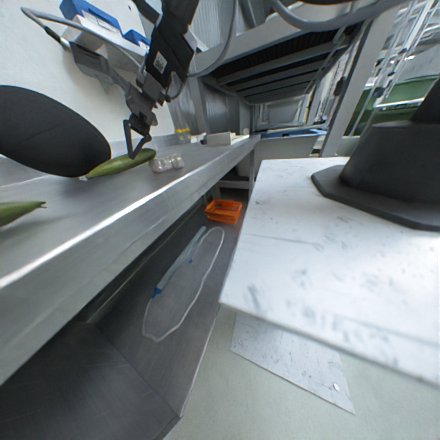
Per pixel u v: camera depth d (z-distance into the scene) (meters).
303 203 0.161
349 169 0.174
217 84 1.184
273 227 0.131
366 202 0.133
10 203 0.110
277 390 0.484
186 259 0.868
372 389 0.458
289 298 0.077
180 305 0.634
